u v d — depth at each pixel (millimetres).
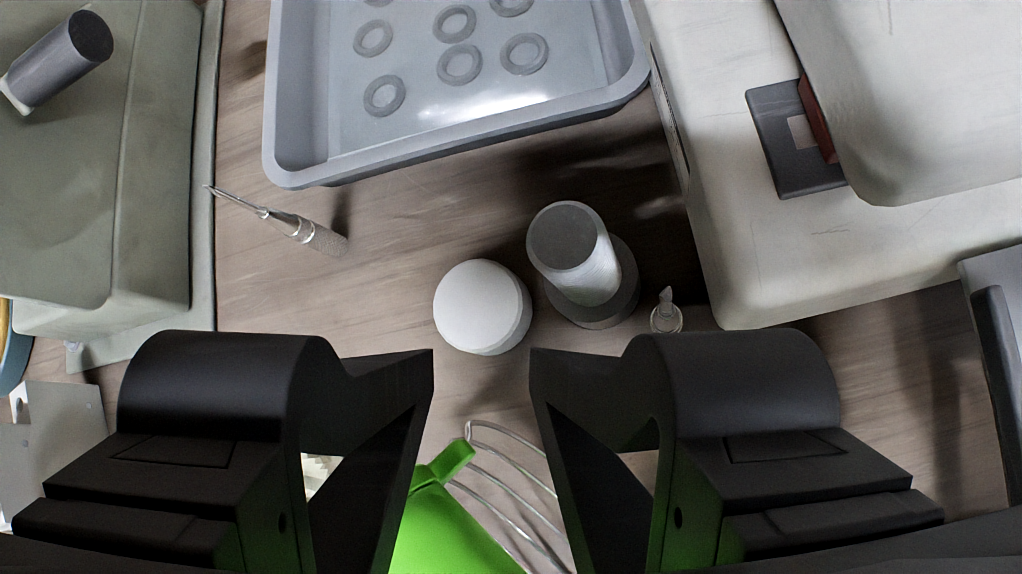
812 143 115
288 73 223
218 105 264
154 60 235
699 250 169
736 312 135
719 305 149
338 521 84
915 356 162
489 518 190
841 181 112
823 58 91
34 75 139
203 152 255
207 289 238
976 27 66
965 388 155
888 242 110
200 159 255
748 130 123
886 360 164
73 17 134
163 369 52
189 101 258
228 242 244
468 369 202
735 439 52
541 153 210
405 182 224
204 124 259
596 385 78
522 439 172
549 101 180
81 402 239
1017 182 103
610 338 191
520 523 187
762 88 121
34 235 163
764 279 117
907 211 110
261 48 264
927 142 70
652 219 194
